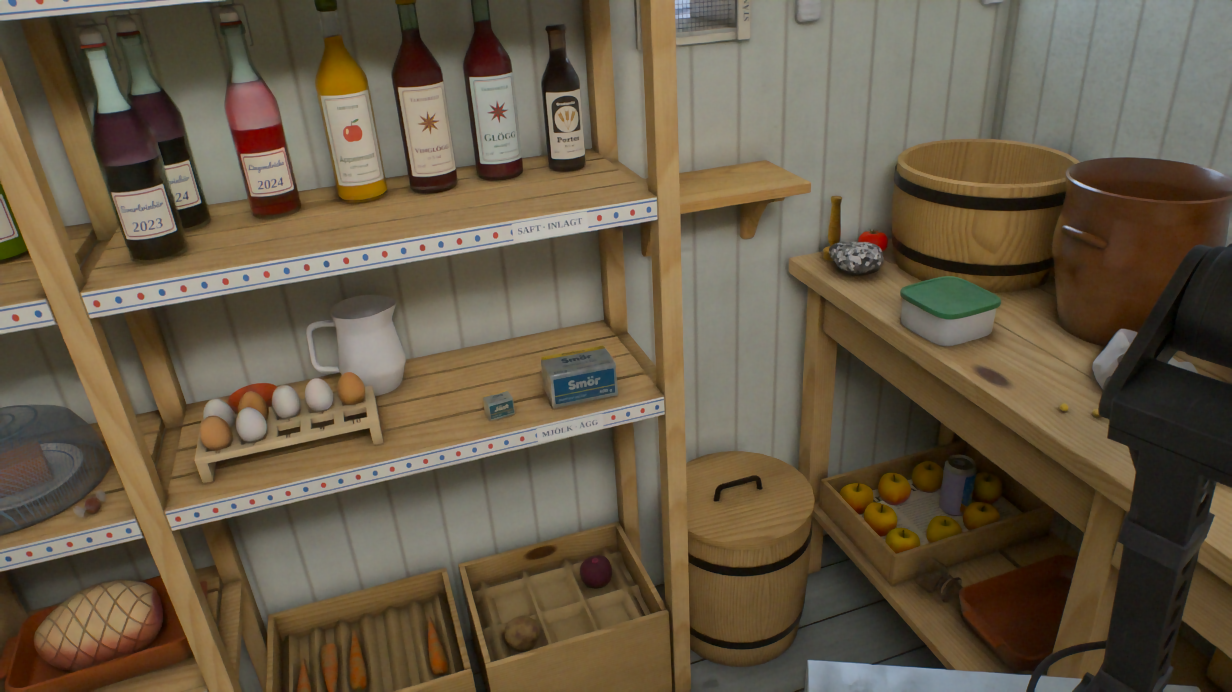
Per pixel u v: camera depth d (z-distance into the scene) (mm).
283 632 1691
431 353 1571
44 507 1176
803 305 1815
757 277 1744
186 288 1065
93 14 1170
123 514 1182
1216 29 1288
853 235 1780
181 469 1275
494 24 1359
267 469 1263
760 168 1581
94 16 1172
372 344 1391
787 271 1763
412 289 1505
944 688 911
